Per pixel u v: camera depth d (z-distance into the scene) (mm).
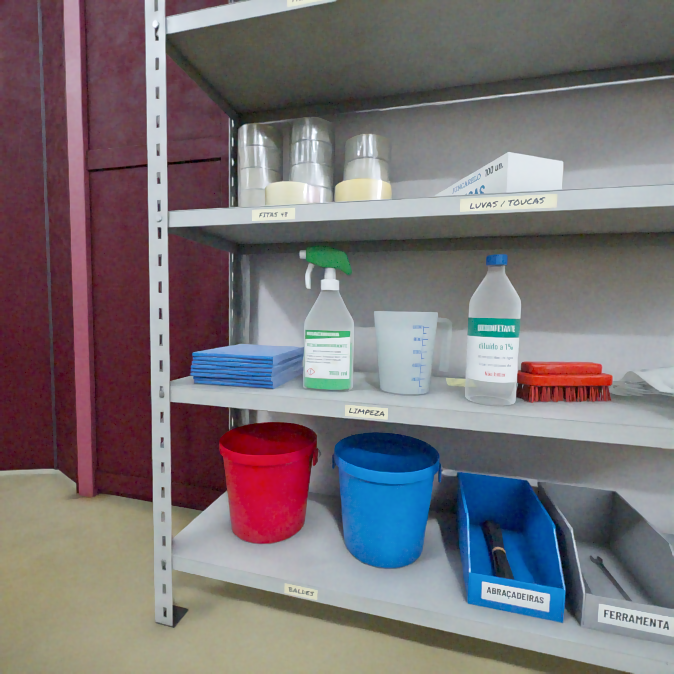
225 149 989
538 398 628
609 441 507
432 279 873
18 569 858
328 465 969
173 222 655
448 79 782
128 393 1143
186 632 700
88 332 1148
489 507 809
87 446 1175
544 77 766
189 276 1062
